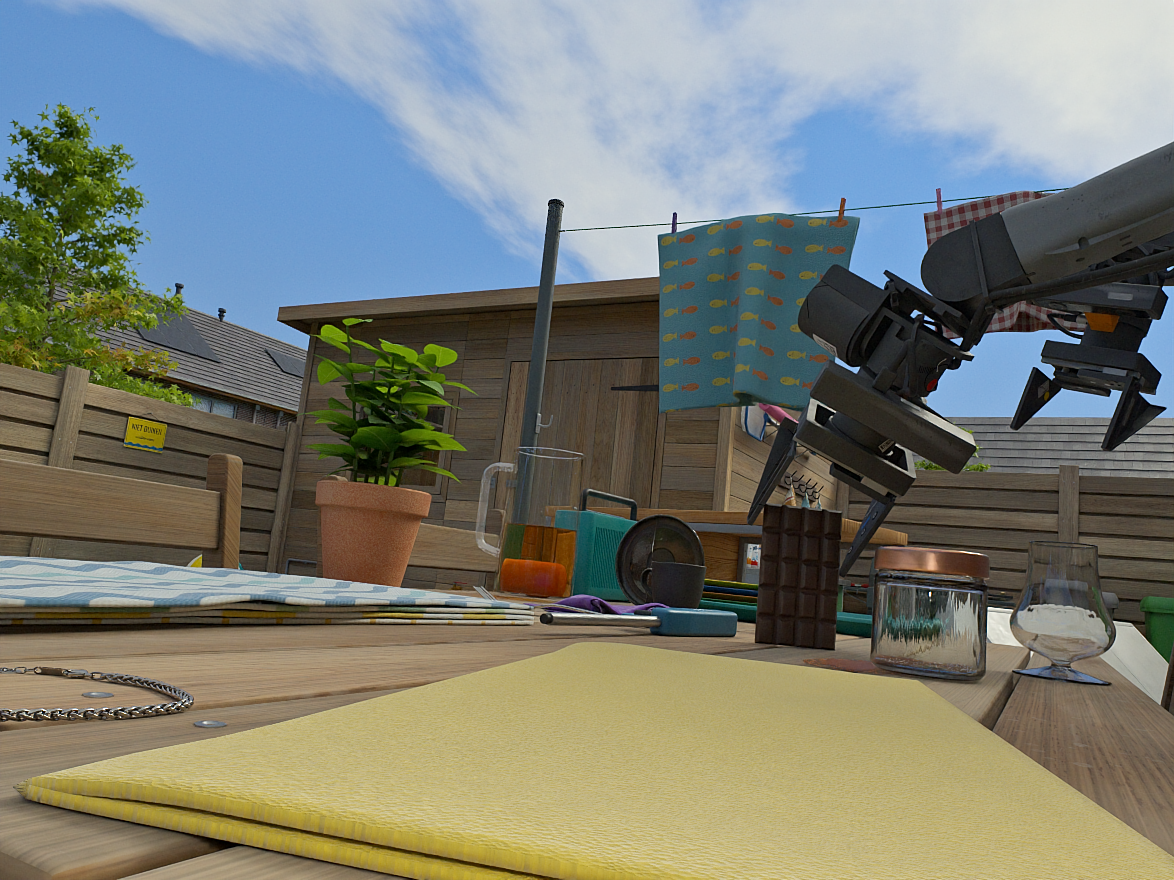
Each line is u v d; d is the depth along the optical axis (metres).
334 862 0.125
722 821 0.151
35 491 0.814
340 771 0.153
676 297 2.497
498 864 0.120
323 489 0.872
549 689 0.298
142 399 4.908
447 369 5.393
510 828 0.130
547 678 0.327
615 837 0.131
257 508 5.653
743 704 0.311
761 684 0.382
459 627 0.578
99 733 0.190
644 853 0.125
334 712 0.225
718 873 0.120
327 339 0.882
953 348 0.668
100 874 0.120
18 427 4.323
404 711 0.231
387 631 0.497
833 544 0.748
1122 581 5.712
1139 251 0.937
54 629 0.356
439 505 5.225
